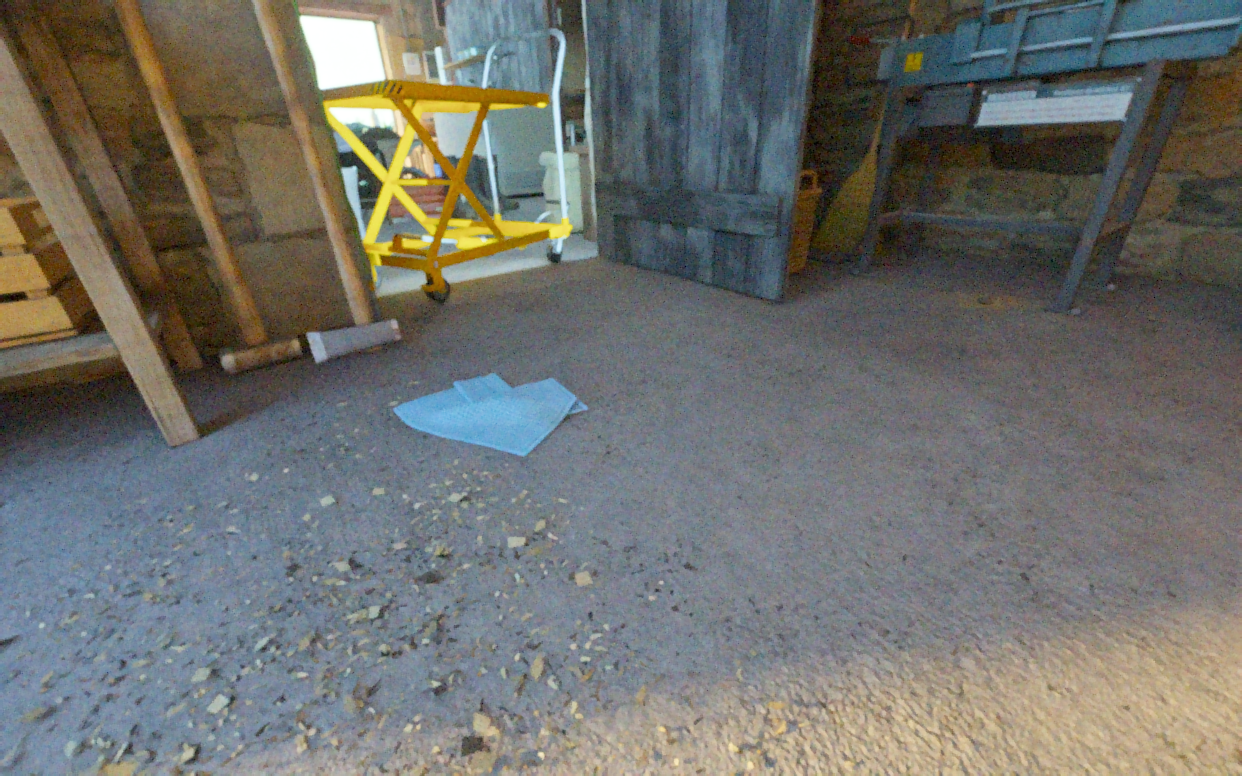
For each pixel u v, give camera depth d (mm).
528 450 828
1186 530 620
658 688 465
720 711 445
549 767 410
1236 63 1359
